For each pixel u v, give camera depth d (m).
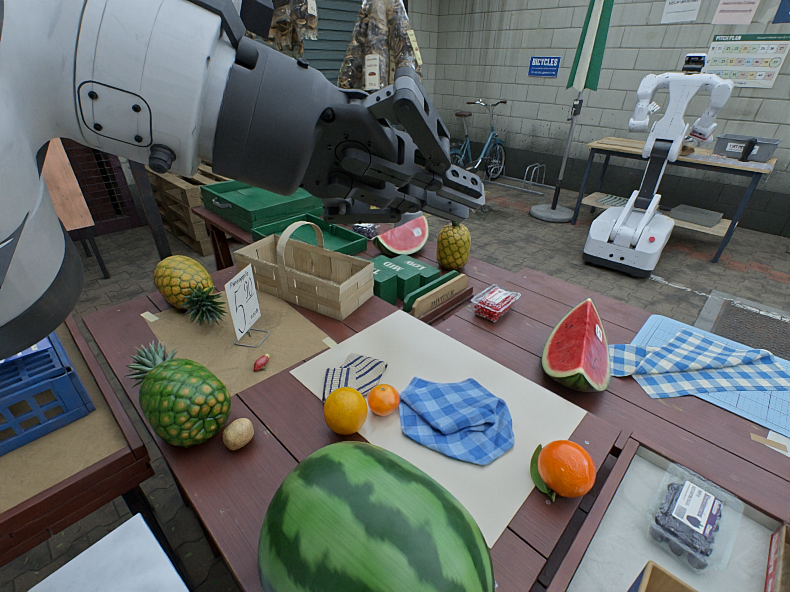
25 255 0.169
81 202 2.637
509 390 0.773
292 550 0.368
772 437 0.762
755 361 0.950
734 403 0.833
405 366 0.828
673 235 3.879
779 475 0.692
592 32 3.361
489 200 4.744
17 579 1.257
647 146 2.927
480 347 0.985
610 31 4.267
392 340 0.903
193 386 0.612
